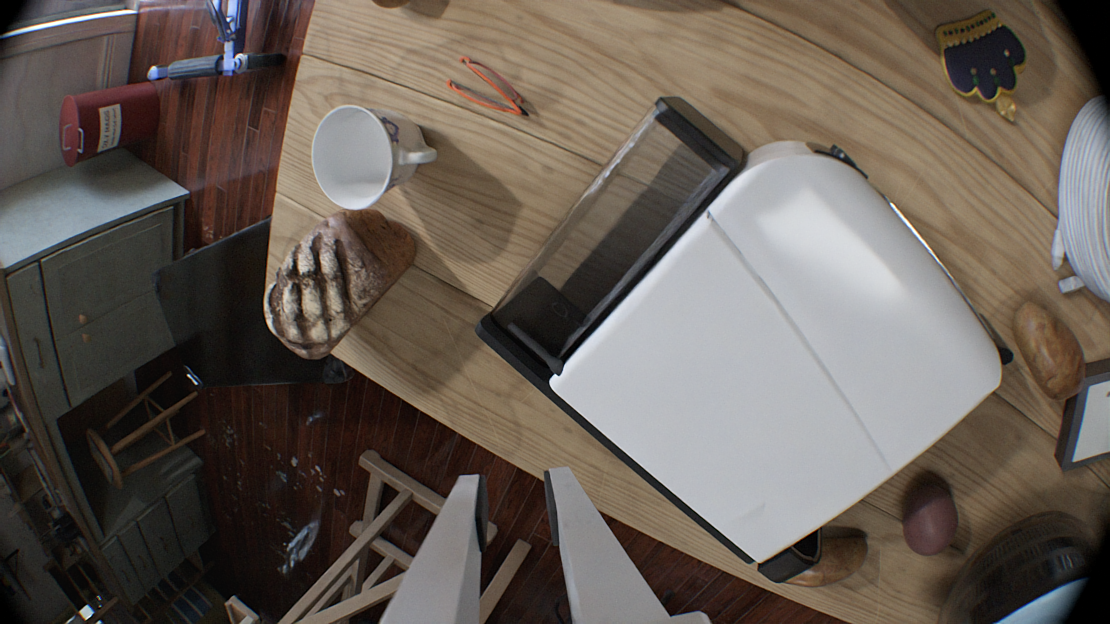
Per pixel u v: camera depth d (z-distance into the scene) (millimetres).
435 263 516
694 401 343
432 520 1865
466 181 471
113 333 1612
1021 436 348
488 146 451
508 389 539
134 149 1831
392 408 1710
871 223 263
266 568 2758
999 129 280
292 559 2521
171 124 1671
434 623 95
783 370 312
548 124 425
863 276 274
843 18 305
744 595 1486
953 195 318
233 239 1213
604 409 370
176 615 2789
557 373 376
